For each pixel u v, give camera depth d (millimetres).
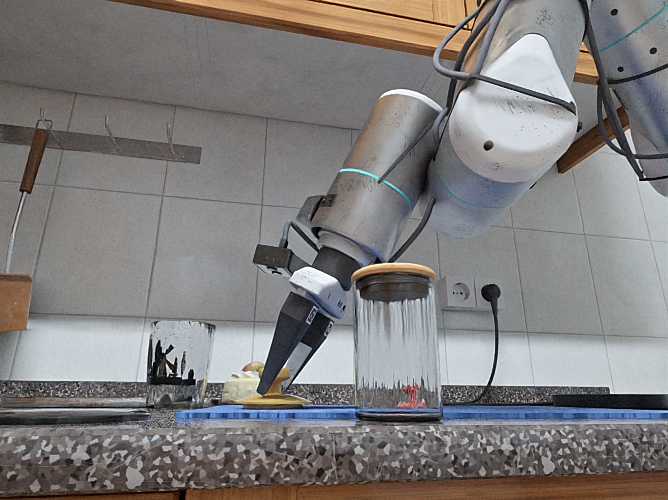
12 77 866
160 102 938
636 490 296
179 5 647
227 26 744
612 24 561
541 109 345
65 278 797
